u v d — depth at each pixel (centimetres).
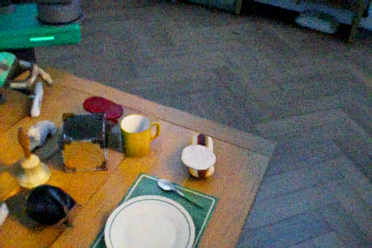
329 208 186.2
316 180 200.8
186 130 110.6
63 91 121.4
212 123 113.9
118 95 121.7
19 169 93.9
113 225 80.8
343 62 308.1
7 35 128.9
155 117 114.4
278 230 174.0
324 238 171.9
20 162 95.8
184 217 83.7
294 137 227.7
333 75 289.8
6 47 131.6
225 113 241.5
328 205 187.7
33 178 89.5
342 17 372.2
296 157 213.9
